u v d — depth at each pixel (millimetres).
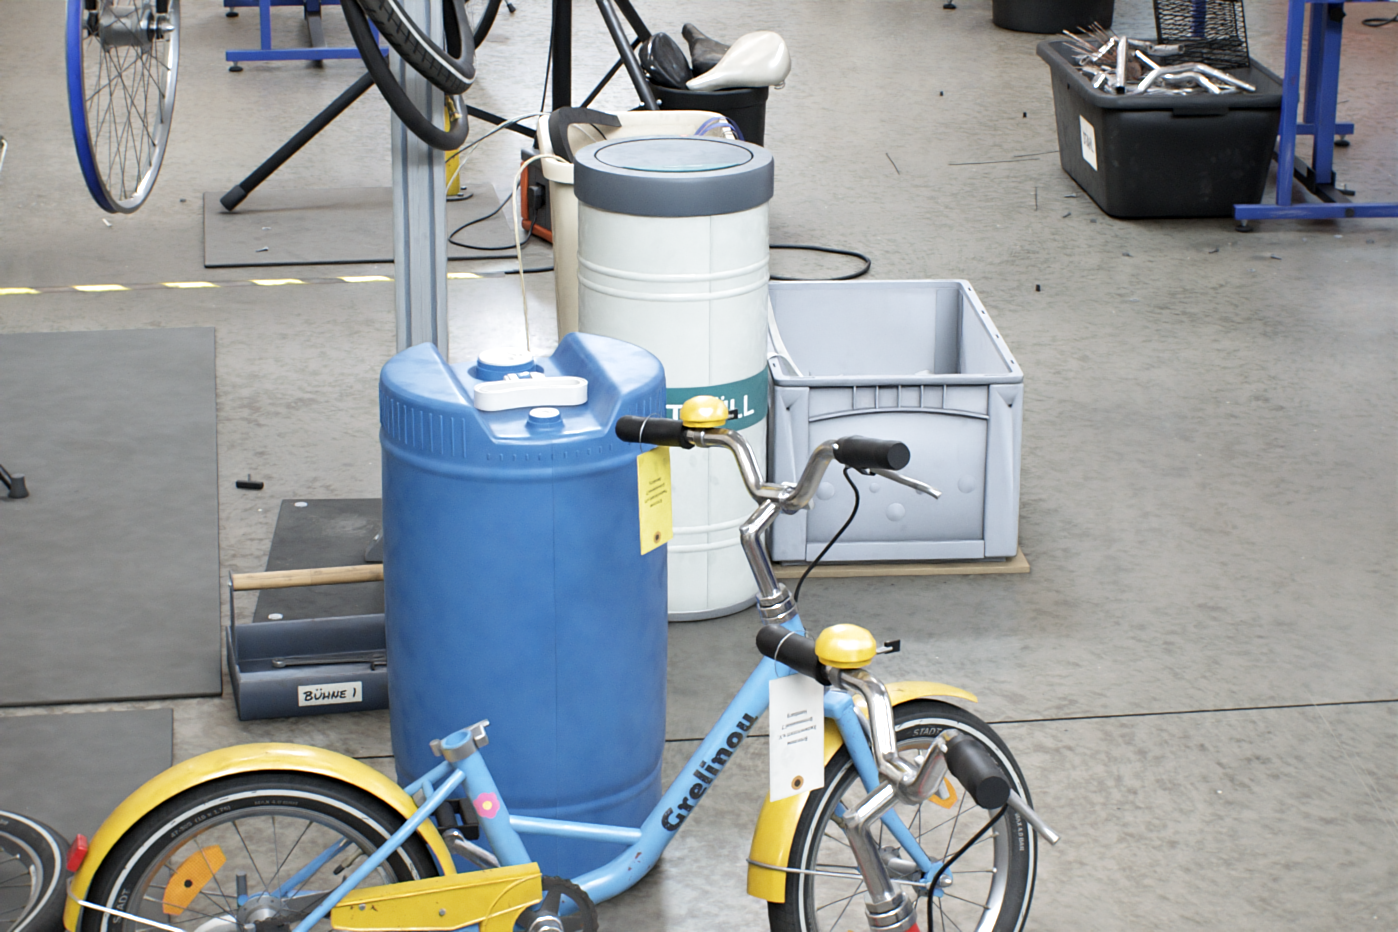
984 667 4626
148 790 3282
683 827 4085
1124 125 7181
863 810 2638
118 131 8149
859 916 3842
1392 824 4110
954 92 8718
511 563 3683
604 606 3734
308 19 9413
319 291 6636
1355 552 5119
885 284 5462
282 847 4018
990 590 4937
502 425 3684
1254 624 4803
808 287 5454
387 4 4469
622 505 3716
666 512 3554
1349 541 5170
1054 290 6688
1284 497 5384
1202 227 7236
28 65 8994
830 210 7369
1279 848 4037
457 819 3819
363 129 8195
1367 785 4229
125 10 4683
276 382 5995
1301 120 8390
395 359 3818
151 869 3305
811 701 2836
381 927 3336
